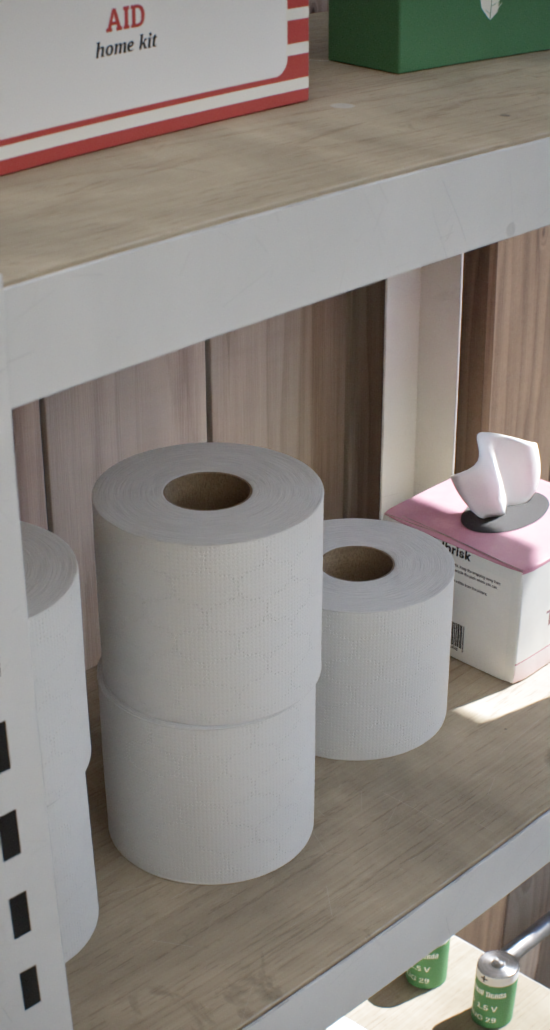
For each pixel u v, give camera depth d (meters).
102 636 0.783
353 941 0.763
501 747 0.910
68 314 0.501
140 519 0.739
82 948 0.758
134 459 0.798
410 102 0.706
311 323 1.122
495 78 0.762
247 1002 0.725
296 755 0.794
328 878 0.807
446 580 0.887
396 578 0.889
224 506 0.792
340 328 1.147
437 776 0.886
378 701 0.883
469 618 0.975
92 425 1.003
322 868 0.815
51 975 0.594
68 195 0.566
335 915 0.781
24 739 0.544
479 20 0.792
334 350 1.150
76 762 0.715
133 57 0.621
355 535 0.935
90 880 0.757
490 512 0.990
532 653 0.970
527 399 1.175
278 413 1.128
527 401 1.176
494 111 0.692
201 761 0.767
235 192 0.566
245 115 0.680
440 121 0.671
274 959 0.752
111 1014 0.716
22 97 0.587
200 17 0.641
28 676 0.536
